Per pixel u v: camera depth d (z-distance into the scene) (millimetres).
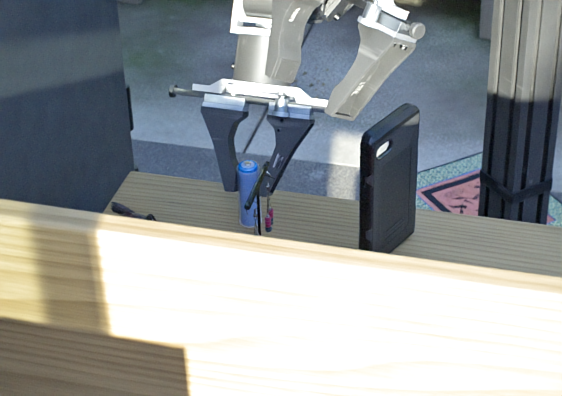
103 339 671
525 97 1333
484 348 608
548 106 1374
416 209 1193
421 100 3155
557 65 1337
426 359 621
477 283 590
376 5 913
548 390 613
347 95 932
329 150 2954
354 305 613
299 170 2879
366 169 1045
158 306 647
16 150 1057
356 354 631
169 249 623
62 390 702
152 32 3501
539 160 1398
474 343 608
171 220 1181
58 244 640
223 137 1145
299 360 643
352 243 1147
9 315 679
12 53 1027
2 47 1007
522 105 1337
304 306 622
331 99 943
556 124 1384
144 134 3025
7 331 687
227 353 653
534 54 1320
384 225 1097
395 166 1077
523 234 1156
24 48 1048
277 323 632
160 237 624
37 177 1107
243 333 642
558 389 611
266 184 1139
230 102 1146
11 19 1017
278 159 1136
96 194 1255
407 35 912
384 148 2960
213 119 1146
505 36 1324
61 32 1121
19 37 1036
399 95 3178
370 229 1081
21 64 1047
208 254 618
